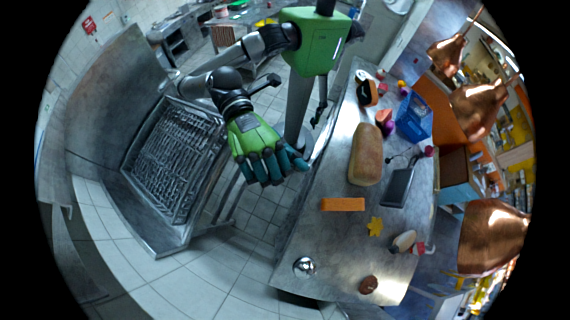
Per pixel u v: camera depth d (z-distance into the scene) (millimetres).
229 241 912
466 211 135
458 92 196
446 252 1234
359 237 471
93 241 128
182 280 304
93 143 278
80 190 185
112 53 207
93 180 301
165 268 302
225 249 748
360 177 439
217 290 357
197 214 533
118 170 464
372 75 756
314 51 474
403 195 427
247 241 1113
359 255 448
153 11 1017
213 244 726
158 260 312
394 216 498
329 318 345
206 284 358
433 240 1323
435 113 867
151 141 614
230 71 231
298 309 412
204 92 268
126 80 350
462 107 188
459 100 194
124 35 209
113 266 138
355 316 277
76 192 157
